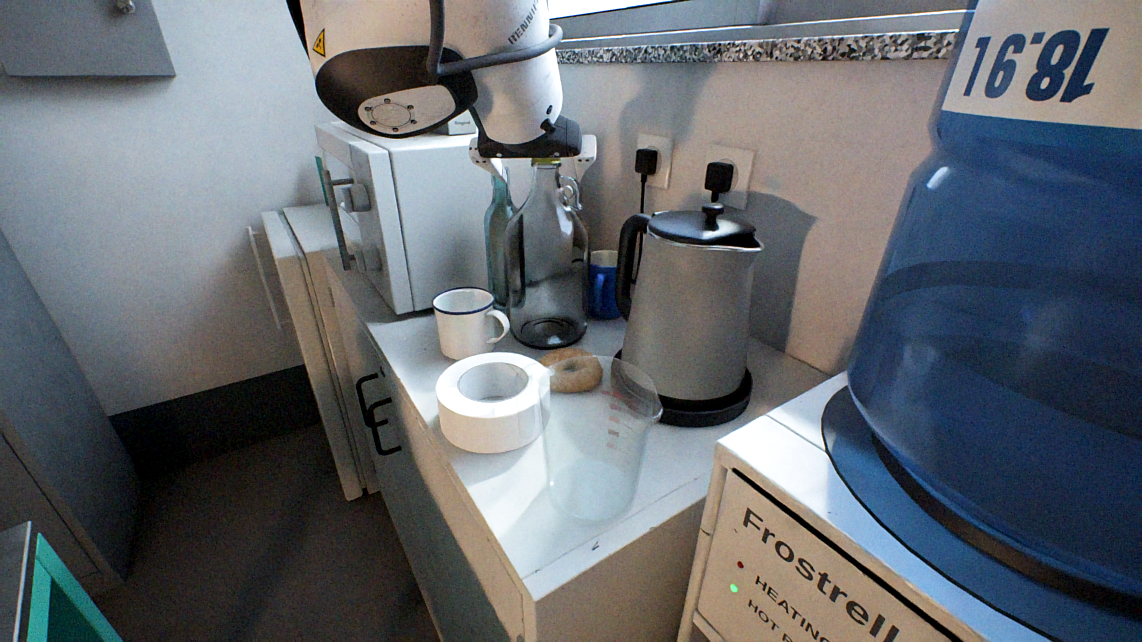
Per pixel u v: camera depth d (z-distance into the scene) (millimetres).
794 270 666
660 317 532
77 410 1293
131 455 1550
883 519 311
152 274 1392
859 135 553
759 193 681
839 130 570
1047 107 204
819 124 588
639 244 877
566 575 395
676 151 789
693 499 466
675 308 518
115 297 1367
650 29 844
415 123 363
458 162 732
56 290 1292
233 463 1668
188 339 1507
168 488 1567
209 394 1605
